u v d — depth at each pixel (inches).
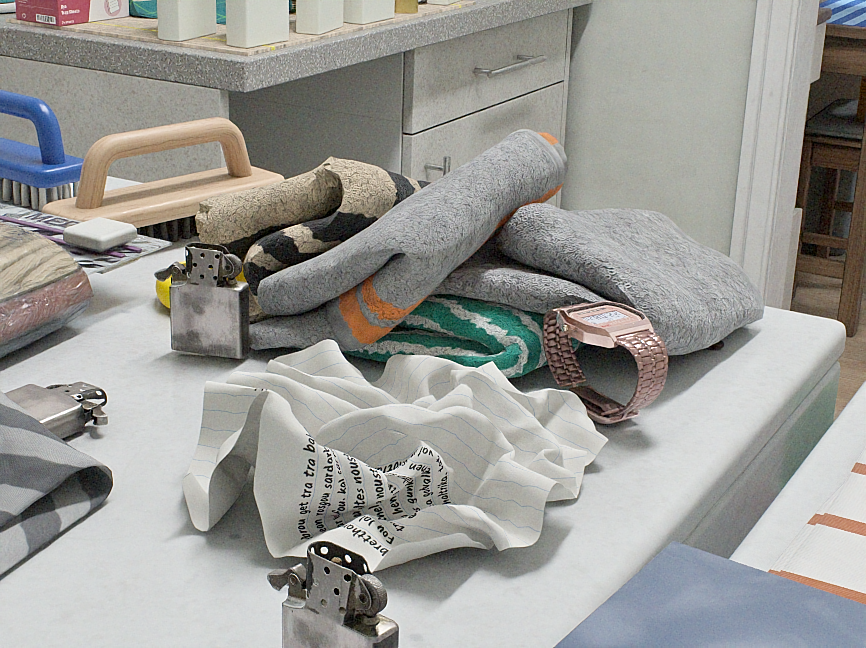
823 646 11.64
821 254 160.68
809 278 155.97
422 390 23.35
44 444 20.58
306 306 25.79
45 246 26.18
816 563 19.41
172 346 25.97
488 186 25.40
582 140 108.38
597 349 27.03
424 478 20.26
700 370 26.21
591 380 25.59
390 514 20.37
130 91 73.05
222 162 71.62
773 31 98.47
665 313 24.56
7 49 76.40
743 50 100.34
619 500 21.27
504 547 19.08
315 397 21.90
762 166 101.69
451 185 25.24
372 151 89.54
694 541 22.04
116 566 19.01
